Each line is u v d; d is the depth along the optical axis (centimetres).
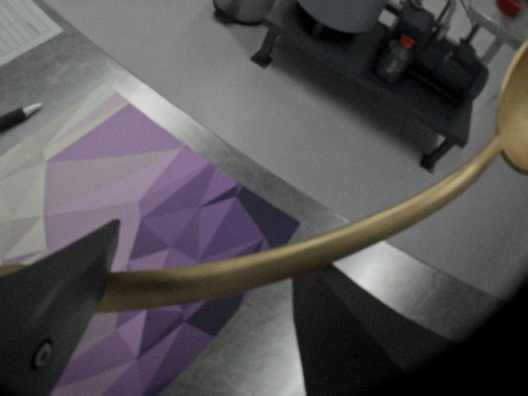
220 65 164.8
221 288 7.1
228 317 20.8
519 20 105.1
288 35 152.0
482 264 94.3
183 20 182.8
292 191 30.3
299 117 149.0
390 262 24.8
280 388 16.0
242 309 21.5
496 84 182.7
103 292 7.3
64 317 5.1
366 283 23.3
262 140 138.2
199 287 7.2
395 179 128.9
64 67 36.8
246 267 7.2
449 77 129.0
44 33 39.7
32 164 28.0
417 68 139.7
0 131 29.8
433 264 97.8
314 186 124.6
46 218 24.7
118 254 23.7
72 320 5.5
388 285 23.0
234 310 21.3
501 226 107.7
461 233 107.5
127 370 16.4
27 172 27.4
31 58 36.8
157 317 20.2
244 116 145.8
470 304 20.0
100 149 30.6
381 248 26.0
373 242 7.0
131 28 172.8
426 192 7.3
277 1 207.2
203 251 25.0
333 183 126.2
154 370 16.7
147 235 25.4
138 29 173.1
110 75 37.2
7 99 32.5
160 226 26.2
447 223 111.9
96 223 25.4
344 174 129.7
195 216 27.3
